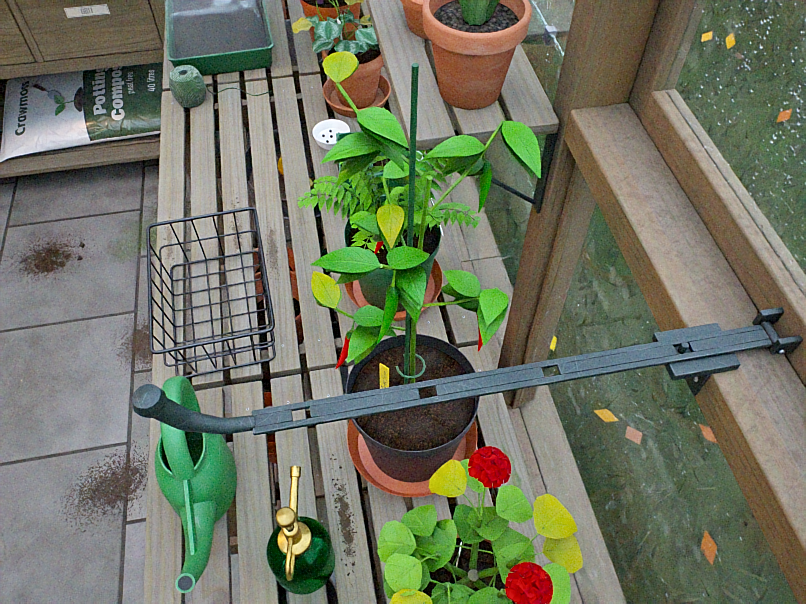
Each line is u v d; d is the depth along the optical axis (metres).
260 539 0.898
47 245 2.267
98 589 1.617
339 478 0.949
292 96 1.461
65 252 2.246
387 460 0.870
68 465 1.803
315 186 0.935
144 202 2.387
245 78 1.499
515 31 0.655
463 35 0.649
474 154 0.582
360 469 0.933
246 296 1.128
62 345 2.029
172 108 1.435
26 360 1.998
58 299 2.132
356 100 1.404
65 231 2.305
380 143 0.547
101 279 2.181
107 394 1.931
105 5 1.894
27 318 2.088
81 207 2.372
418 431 0.837
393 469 0.898
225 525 0.909
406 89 0.762
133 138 2.393
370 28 1.244
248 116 1.421
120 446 1.836
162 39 2.004
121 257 2.236
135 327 2.065
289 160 1.340
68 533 1.696
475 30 0.678
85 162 2.318
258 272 1.639
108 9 1.905
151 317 0.991
